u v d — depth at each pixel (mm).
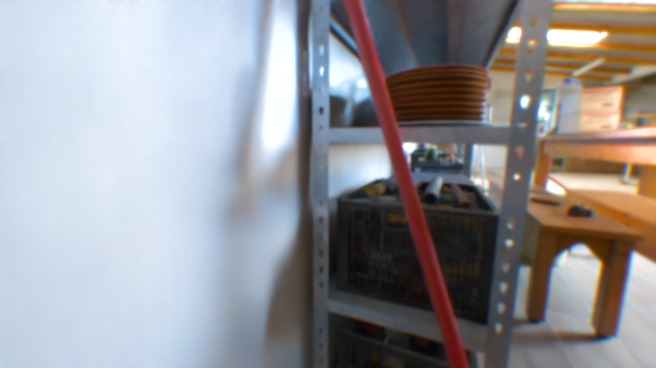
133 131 252
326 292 588
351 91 802
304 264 594
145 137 262
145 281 272
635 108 6336
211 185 341
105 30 226
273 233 475
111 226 240
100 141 228
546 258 987
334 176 723
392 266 566
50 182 201
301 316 598
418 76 557
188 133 305
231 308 390
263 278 457
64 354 215
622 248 897
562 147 1632
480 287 504
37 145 193
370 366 626
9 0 176
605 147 1192
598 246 935
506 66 6859
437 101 558
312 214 614
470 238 504
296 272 563
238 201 388
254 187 419
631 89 6111
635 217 1074
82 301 224
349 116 800
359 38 415
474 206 662
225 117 355
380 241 568
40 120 194
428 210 521
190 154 310
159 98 272
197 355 338
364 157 979
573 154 1485
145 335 275
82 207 220
